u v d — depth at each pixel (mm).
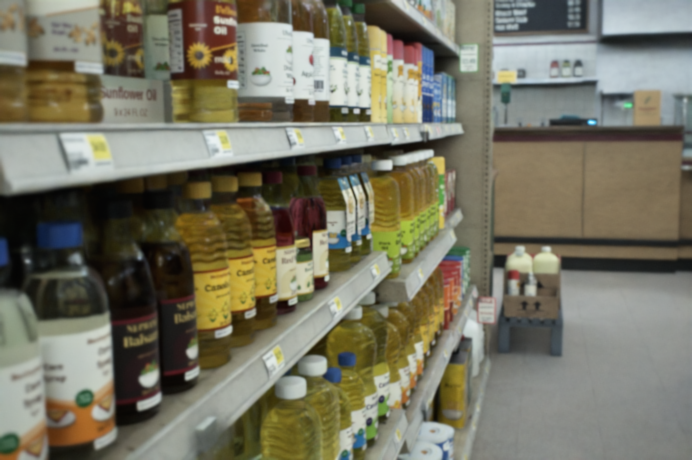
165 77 1006
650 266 6149
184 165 705
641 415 3183
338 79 1366
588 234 6175
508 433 3012
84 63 609
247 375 898
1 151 481
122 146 618
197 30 864
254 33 1057
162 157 676
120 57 867
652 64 8690
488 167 3415
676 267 6199
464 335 2928
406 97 2093
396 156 1915
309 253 1217
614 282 5812
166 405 769
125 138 626
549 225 6237
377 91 1676
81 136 566
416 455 2100
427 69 2375
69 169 543
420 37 2353
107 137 601
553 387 3528
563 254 6241
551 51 8929
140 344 713
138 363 714
